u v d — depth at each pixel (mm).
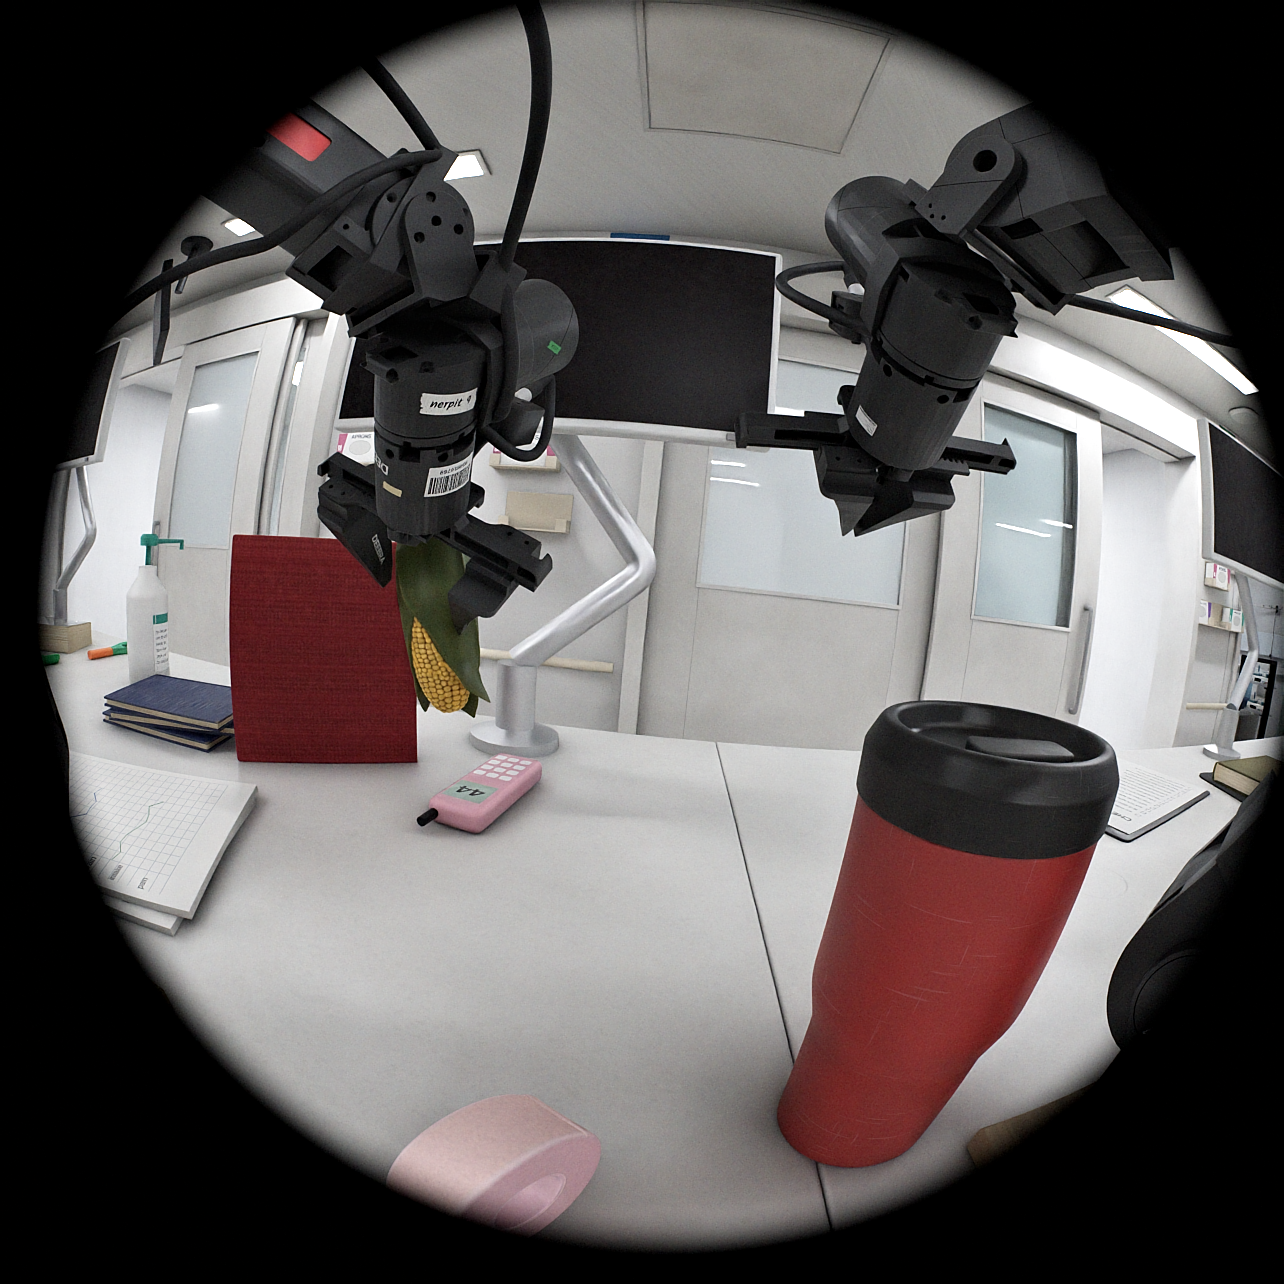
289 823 339
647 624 2059
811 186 1479
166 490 1909
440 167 183
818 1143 132
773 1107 167
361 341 532
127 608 486
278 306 1821
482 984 233
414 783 467
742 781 580
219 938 191
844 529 354
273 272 1925
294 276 192
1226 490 538
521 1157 86
